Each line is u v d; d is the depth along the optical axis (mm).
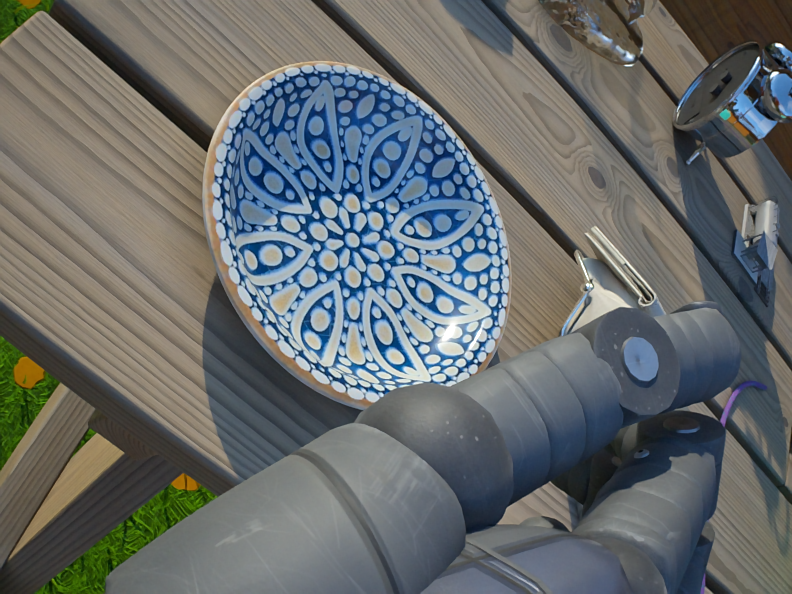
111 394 329
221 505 80
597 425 102
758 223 755
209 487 373
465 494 88
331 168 431
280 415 376
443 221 470
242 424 362
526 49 599
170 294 357
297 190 412
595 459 166
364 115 444
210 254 376
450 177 467
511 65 579
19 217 320
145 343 343
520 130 561
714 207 731
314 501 78
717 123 656
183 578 70
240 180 384
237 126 369
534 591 78
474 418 92
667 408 116
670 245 654
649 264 622
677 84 761
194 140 405
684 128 685
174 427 341
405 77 504
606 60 676
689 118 697
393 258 441
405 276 443
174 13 400
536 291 521
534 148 565
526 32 605
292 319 388
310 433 384
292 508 77
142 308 347
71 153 343
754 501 639
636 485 106
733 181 795
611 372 105
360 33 489
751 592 603
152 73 382
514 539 87
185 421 345
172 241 365
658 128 701
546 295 526
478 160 536
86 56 360
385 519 78
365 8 495
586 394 101
